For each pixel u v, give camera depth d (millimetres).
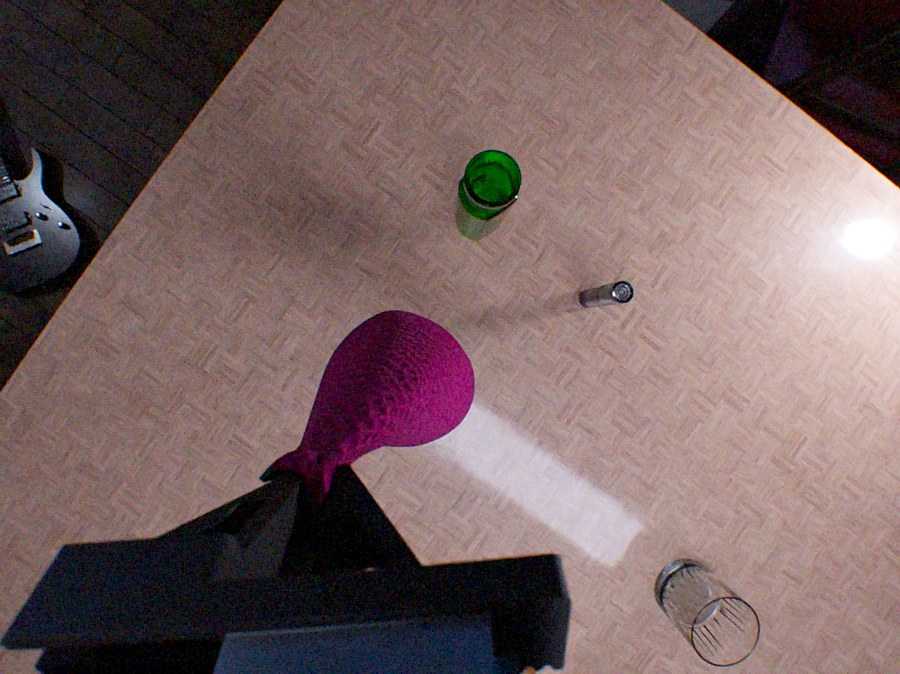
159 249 597
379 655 65
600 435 621
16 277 1327
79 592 73
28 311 1369
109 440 596
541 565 71
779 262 628
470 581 70
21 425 592
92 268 594
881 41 667
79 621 69
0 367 1367
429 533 613
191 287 599
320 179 604
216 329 601
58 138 1368
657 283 622
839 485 634
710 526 628
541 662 79
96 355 595
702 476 627
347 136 605
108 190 1375
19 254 1327
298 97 602
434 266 611
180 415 600
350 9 604
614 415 621
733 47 1240
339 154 605
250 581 73
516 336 615
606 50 617
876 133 884
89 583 74
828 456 633
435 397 217
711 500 627
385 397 166
